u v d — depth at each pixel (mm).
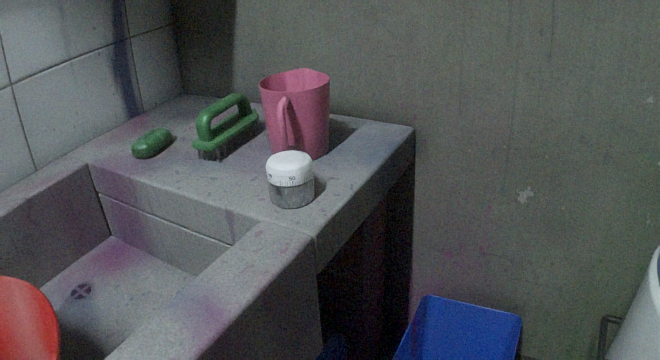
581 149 672
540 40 630
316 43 839
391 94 812
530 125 704
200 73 1026
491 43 675
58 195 728
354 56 813
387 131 802
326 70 856
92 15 790
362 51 800
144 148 749
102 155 793
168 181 686
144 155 754
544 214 761
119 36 865
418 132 820
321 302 993
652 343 409
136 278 741
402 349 829
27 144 727
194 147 723
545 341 882
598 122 637
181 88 1067
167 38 987
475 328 905
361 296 919
